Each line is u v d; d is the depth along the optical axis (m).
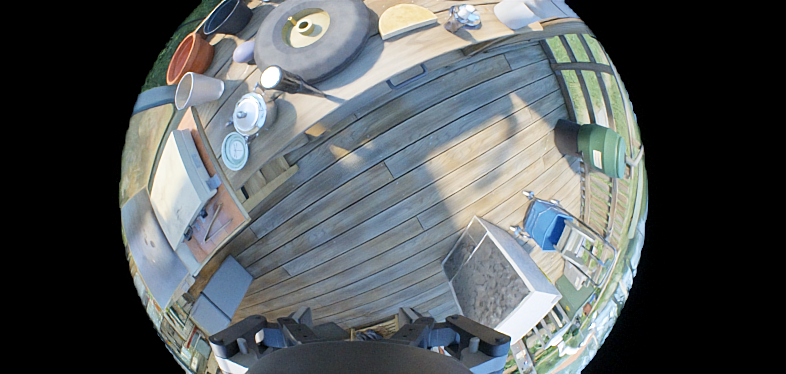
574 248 1.052
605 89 0.490
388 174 1.358
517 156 1.334
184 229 0.527
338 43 0.292
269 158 0.444
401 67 0.386
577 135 0.977
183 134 0.456
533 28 0.312
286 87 0.195
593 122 0.867
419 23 0.324
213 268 1.645
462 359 0.065
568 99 1.078
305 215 1.438
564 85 1.024
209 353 2.412
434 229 1.512
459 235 1.541
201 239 0.687
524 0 0.174
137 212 0.342
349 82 0.394
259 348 0.079
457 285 1.287
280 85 0.178
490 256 1.120
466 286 1.196
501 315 0.803
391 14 0.312
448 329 0.103
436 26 0.345
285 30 0.290
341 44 0.294
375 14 0.332
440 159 1.333
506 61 1.073
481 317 0.926
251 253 1.555
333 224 1.468
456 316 0.107
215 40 0.291
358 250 1.551
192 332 2.361
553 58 0.937
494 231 1.318
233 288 1.340
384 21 0.319
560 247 1.094
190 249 0.712
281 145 0.434
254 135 0.420
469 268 1.258
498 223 1.526
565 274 1.809
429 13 0.311
